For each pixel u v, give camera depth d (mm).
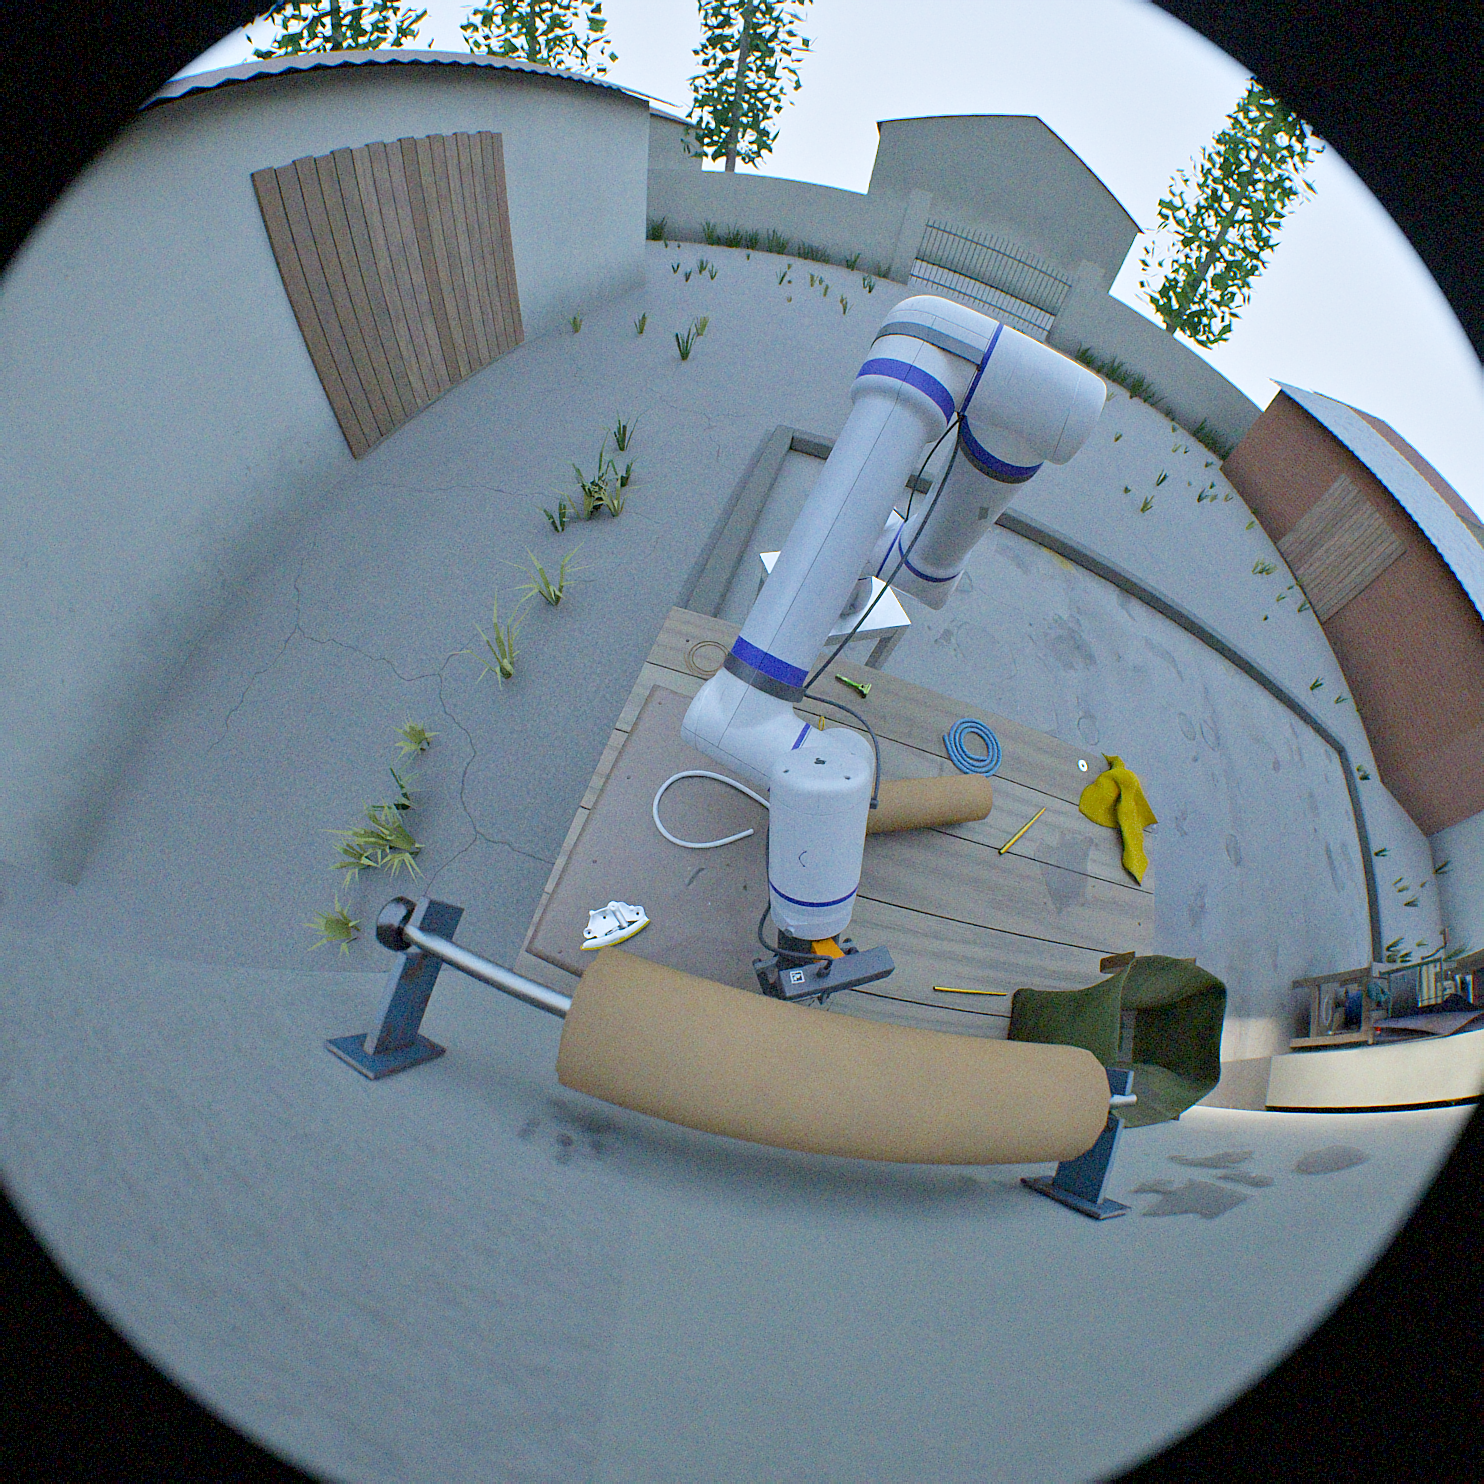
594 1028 207
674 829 724
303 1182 79
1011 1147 184
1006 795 799
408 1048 233
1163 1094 406
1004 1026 606
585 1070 200
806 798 410
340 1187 89
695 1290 106
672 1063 202
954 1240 157
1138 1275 77
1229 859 1620
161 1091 64
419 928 239
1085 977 643
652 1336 75
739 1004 238
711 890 686
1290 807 1832
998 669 1977
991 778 812
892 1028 246
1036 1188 215
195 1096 76
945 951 664
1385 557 2076
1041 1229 154
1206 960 1368
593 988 222
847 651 1924
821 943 476
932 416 426
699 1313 92
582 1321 75
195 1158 52
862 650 1935
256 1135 84
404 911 247
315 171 787
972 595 2187
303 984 238
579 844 698
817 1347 76
